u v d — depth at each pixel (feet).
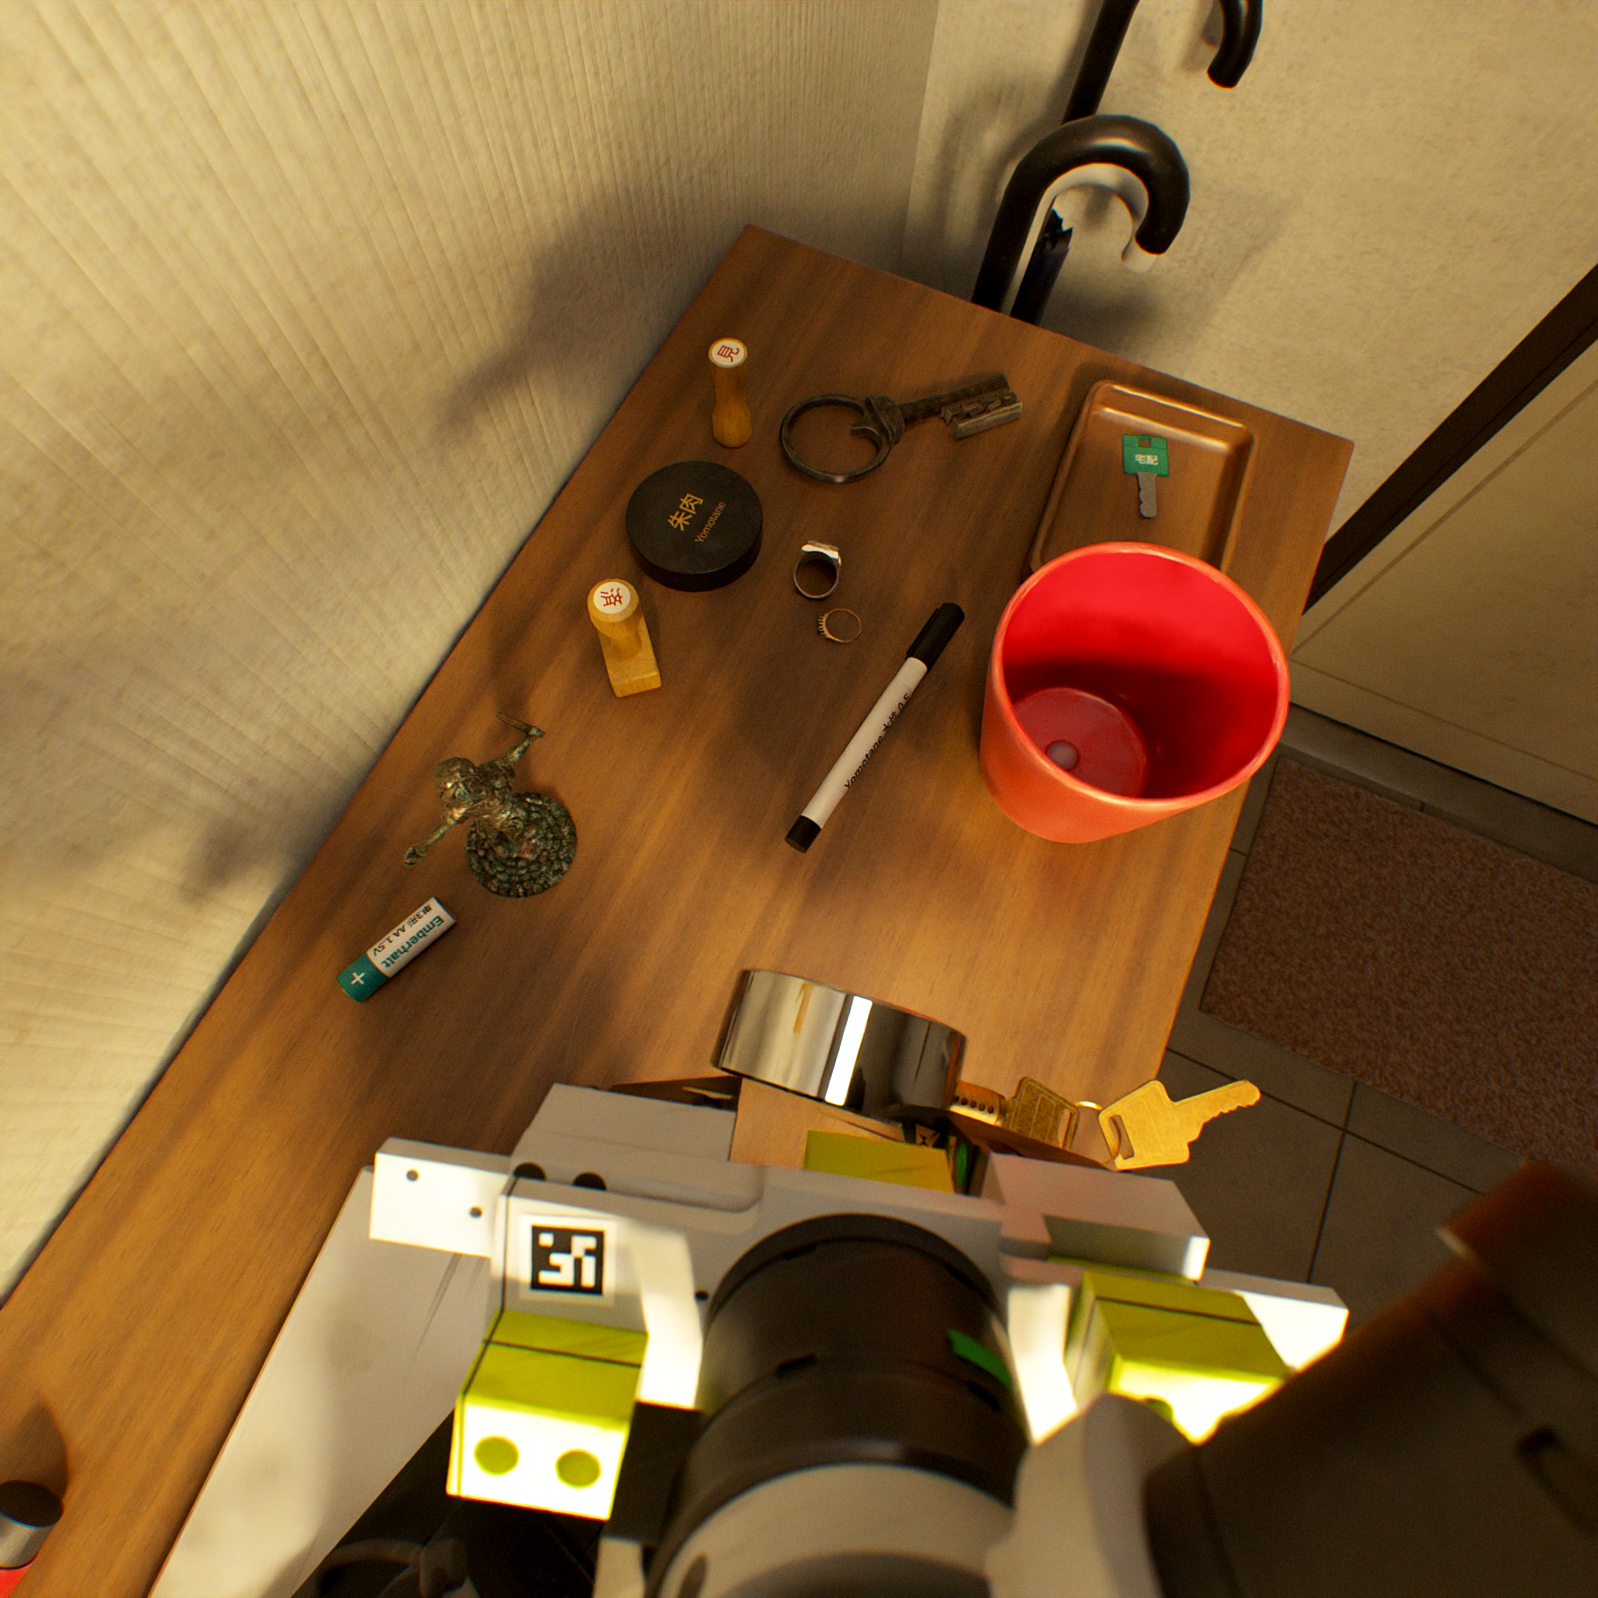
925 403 1.569
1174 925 1.299
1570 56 1.948
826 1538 0.358
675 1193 0.593
